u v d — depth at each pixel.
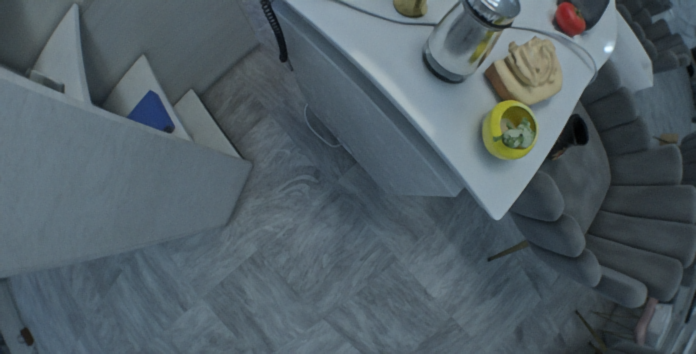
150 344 0.908
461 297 0.936
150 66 0.610
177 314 0.933
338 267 0.959
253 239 0.972
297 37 0.390
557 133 0.236
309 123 1.017
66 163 0.211
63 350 0.843
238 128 1.019
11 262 0.100
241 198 0.989
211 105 1.032
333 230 0.974
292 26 0.366
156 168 0.441
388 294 0.944
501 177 0.232
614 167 0.505
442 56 0.207
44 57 0.250
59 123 0.181
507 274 0.940
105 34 0.426
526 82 0.203
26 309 0.857
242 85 1.039
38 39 0.222
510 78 0.210
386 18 0.247
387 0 0.254
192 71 0.868
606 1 0.217
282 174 0.998
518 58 0.196
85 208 0.269
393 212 0.978
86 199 0.268
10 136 0.099
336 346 0.921
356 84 0.352
